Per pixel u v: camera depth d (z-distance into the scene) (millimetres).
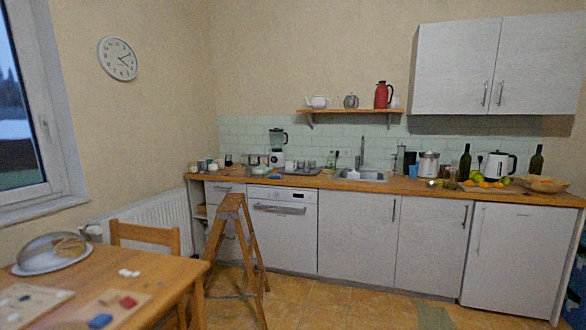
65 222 1393
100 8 1505
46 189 1381
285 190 1978
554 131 1945
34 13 1304
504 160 1845
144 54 1805
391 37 2091
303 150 2493
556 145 1961
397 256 1864
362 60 2185
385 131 2257
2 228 1154
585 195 1983
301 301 1924
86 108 1462
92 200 1522
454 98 1785
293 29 2276
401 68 2121
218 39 2477
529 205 1577
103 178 1577
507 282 1707
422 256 1815
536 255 1625
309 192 1929
